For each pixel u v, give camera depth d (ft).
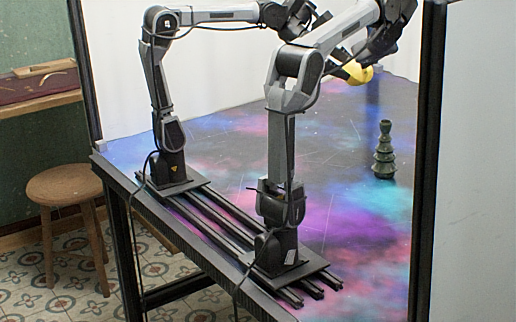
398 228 5.212
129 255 7.392
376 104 7.513
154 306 7.806
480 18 2.764
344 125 7.045
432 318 3.257
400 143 6.574
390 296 4.475
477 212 3.191
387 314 4.314
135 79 6.959
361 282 4.629
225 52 7.449
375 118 7.162
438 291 3.215
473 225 3.214
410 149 6.442
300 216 4.534
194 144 6.840
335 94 7.865
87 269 9.687
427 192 3.012
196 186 5.847
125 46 6.783
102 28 6.614
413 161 6.213
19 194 10.295
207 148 6.735
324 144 6.657
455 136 2.923
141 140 7.008
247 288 4.662
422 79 2.846
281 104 4.231
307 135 6.874
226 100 7.672
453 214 3.105
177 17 5.312
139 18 6.793
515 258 3.441
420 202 3.087
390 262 4.818
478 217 3.206
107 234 10.510
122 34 6.724
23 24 9.483
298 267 4.675
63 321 8.672
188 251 5.279
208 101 7.499
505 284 3.480
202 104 7.478
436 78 2.783
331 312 4.364
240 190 5.911
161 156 5.801
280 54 4.297
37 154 10.225
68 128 10.334
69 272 9.647
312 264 4.697
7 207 10.269
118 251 7.306
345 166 6.204
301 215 4.540
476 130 2.992
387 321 4.254
